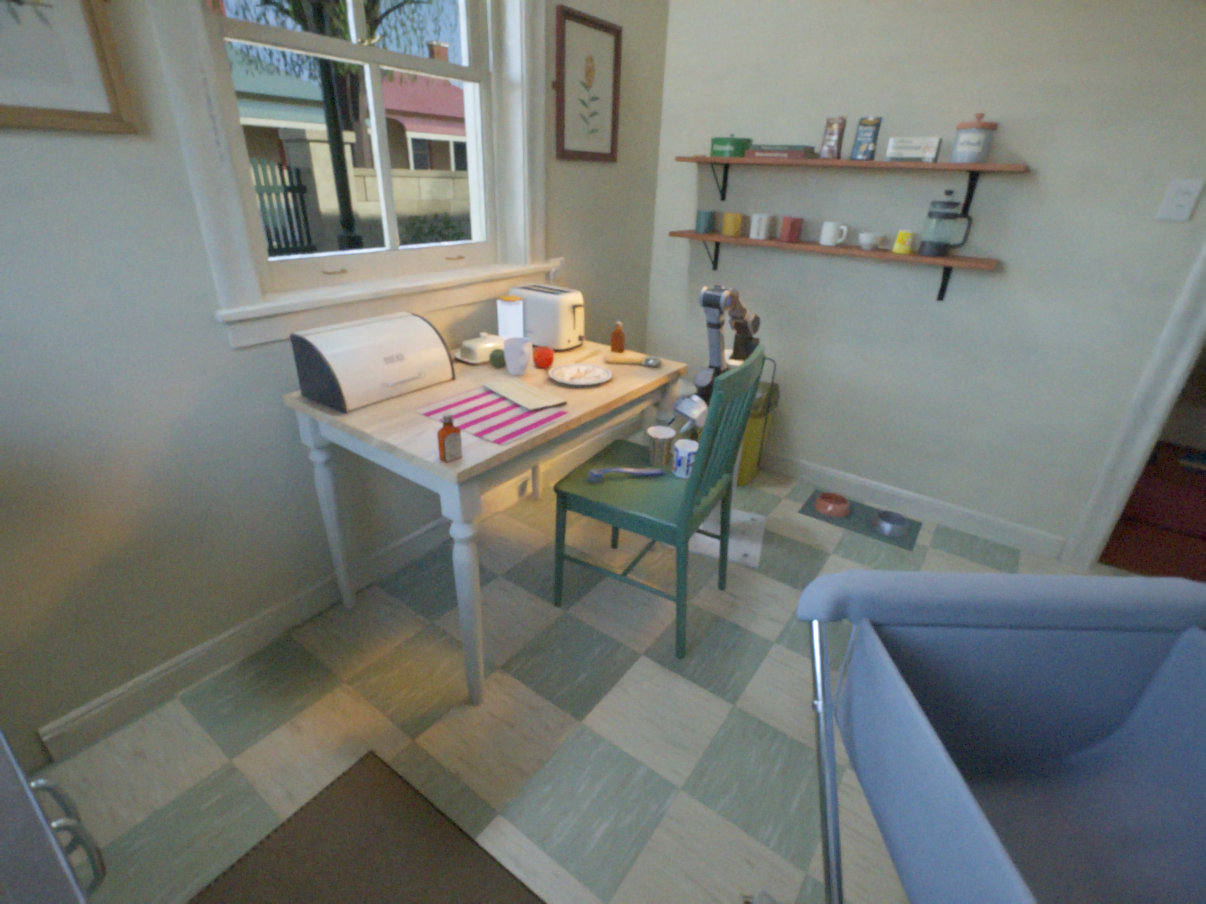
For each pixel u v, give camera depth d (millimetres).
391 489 1973
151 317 1292
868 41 2089
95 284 1199
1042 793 831
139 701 1488
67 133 1104
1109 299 1935
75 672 1366
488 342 1871
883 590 736
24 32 1016
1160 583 763
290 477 1665
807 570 2153
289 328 1530
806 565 2181
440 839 1238
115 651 1423
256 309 1432
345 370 1450
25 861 363
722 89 2434
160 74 1189
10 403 1145
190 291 1338
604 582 2047
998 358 2172
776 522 2445
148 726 1467
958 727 832
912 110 2080
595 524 2379
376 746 1440
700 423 1858
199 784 1337
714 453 1575
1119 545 2384
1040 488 2230
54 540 1263
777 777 1406
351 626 1808
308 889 1144
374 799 1310
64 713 1371
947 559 2250
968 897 516
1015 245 2034
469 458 1255
